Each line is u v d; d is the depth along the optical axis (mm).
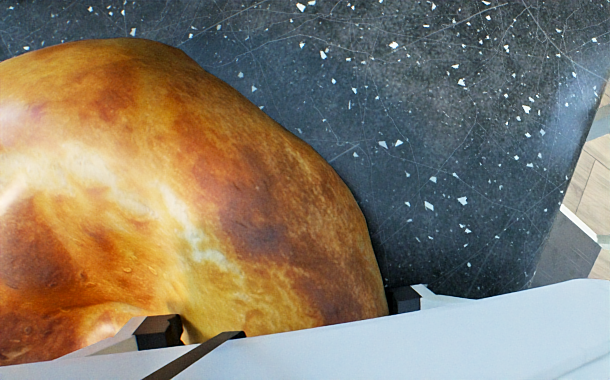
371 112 120
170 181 53
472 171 140
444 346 60
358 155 118
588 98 168
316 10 106
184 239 58
